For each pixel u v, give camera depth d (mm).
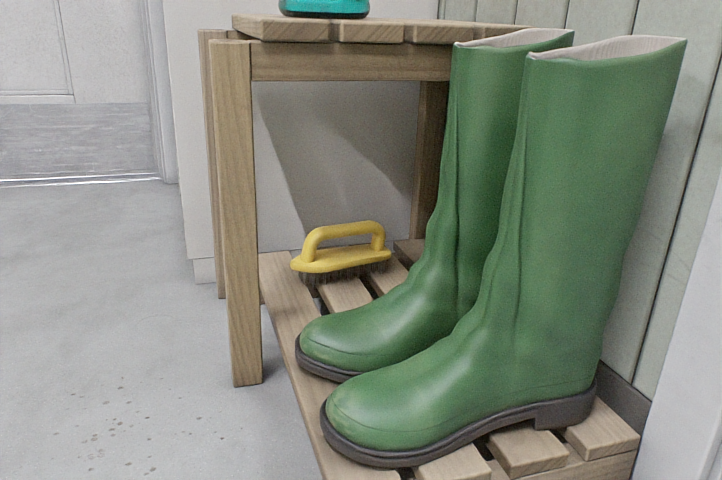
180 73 856
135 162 1575
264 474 600
